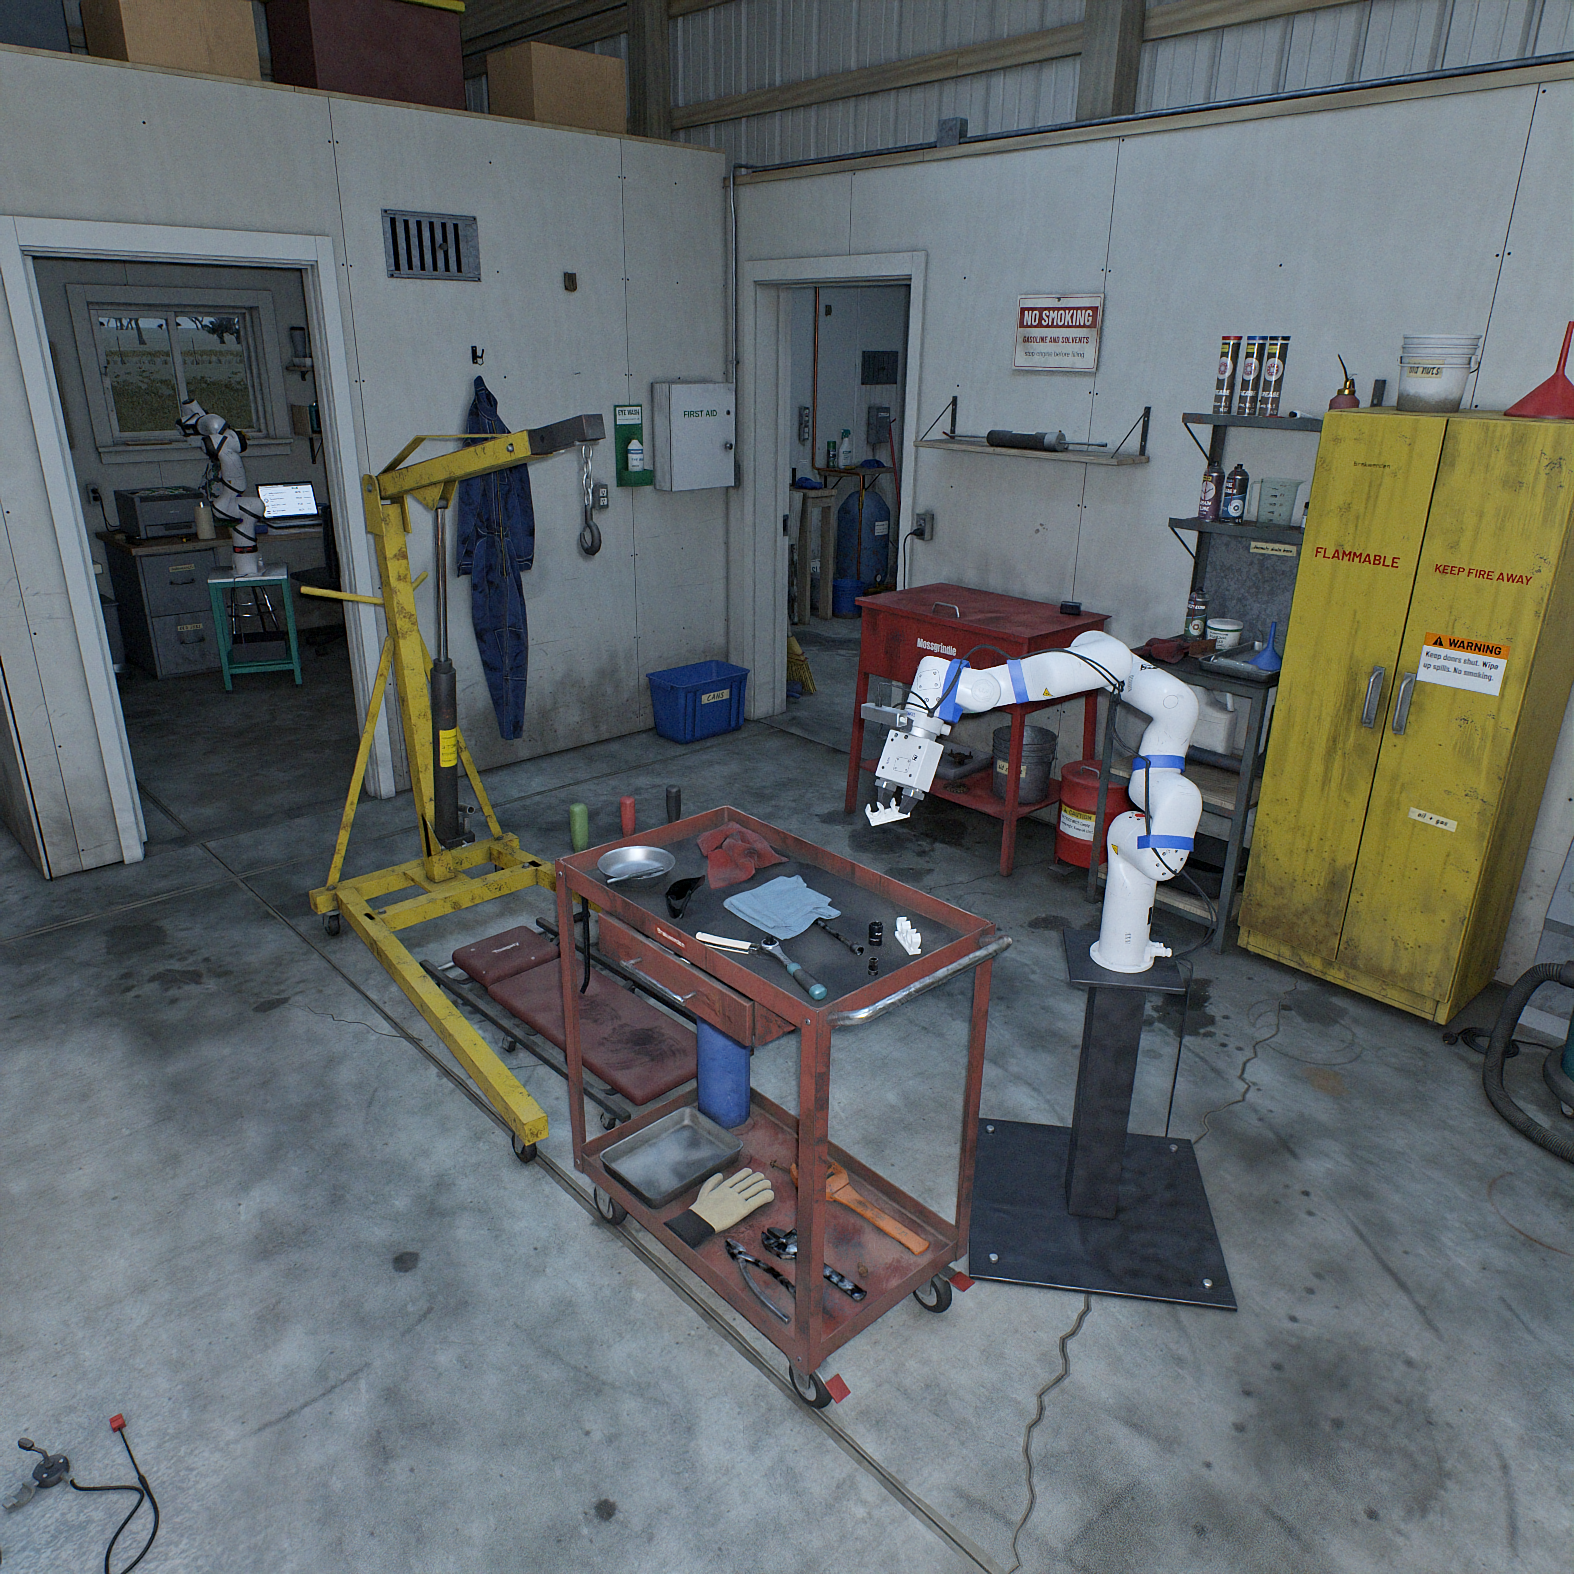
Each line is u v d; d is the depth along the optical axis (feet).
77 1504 6.292
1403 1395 7.043
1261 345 11.436
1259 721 11.204
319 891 12.028
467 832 12.038
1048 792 14.481
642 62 17.716
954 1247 7.388
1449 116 10.213
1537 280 10.019
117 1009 10.885
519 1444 6.664
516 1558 6.043
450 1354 7.247
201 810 15.431
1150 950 7.664
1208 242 12.012
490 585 16.074
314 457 23.969
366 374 14.237
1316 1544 6.163
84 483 21.353
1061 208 13.135
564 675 17.386
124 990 11.199
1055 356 13.574
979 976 6.697
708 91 17.629
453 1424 6.782
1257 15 11.625
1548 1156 9.141
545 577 16.709
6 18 11.636
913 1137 9.270
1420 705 10.135
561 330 15.830
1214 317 12.146
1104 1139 8.142
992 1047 10.464
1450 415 9.578
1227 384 11.712
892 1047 10.446
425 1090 9.774
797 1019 5.894
